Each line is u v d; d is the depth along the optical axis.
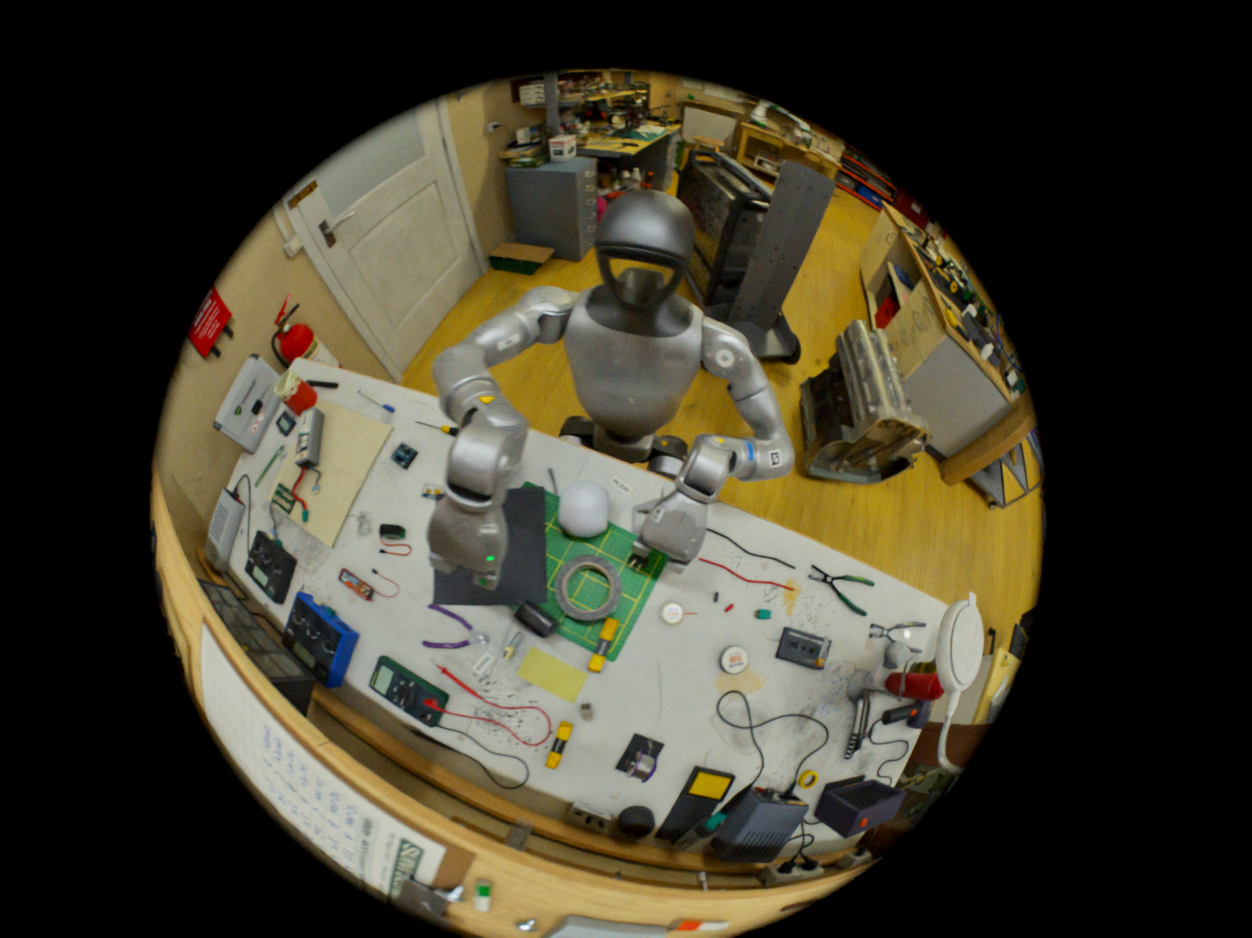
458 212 1.485
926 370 1.213
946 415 1.339
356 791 0.163
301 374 0.828
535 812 0.543
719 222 1.286
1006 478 1.641
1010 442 0.965
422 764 0.542
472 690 0.606
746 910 0.131
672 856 0.487
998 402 0.958
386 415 0.773
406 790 0.459
